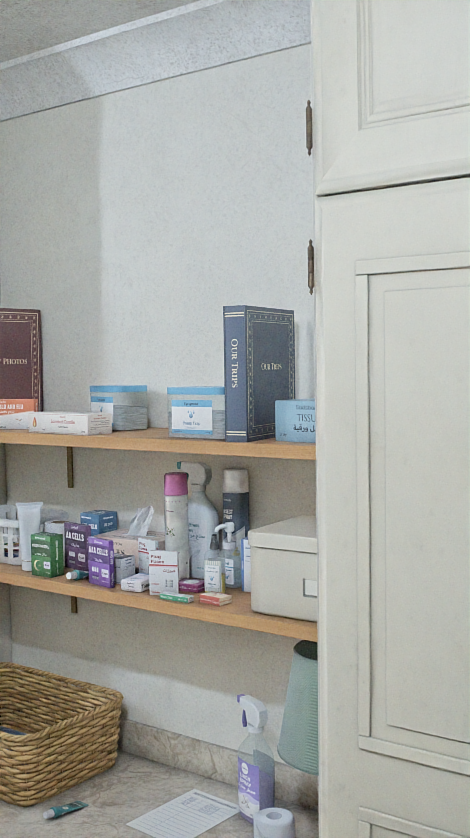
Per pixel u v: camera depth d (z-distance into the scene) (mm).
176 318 2132
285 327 1858
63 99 2287
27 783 1984
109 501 2290
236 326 1710
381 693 1196
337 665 1233
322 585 1244
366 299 1172
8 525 2172
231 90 2006
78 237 2302
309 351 1929
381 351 1169
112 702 2162
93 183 2262
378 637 1194
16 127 2413
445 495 1126
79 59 2190
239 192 2009
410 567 1159
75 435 1961
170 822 1921
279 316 1832
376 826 1211
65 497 2382
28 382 2344
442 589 1135
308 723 1651
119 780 2126
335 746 1241
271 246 1969
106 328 2263
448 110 1102
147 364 2192
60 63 2224
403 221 1141
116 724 2191
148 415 2199
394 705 1183
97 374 2290
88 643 2363
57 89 2285
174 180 2113
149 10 1980
